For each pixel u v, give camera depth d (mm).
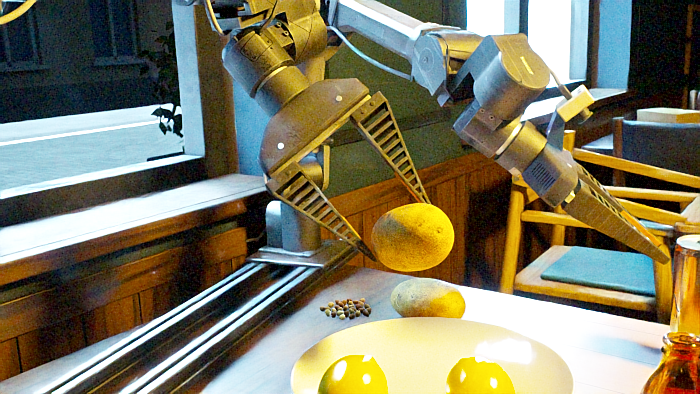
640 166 1860
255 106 1330
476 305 1012
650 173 1850
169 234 1070
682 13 3543
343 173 1449
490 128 749
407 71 1601
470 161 1873
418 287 936
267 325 968
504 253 1699
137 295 1067
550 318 956
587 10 2920
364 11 898
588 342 878
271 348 902
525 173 751
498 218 2056
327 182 1165
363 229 1521
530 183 740
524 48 723
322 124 714
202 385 812
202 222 1120
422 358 821
